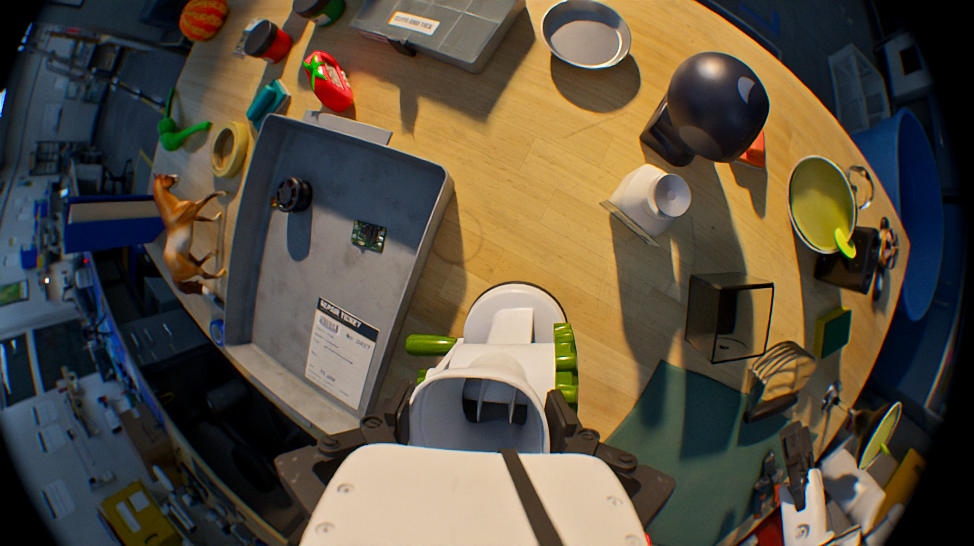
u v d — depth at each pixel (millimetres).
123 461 838
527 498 72
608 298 333
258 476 1205
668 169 299
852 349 228
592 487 79
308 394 438
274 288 439
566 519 65
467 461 96
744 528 299
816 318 255
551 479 85
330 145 386
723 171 281
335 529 57
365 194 381
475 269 365
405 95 358
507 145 339
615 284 330
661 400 326
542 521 61
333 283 408
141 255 1799
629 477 100
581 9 283
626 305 329
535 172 336
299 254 418
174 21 752
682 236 304
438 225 354
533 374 201
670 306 317
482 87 336
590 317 341
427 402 166
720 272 296
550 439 145
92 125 2662
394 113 364
